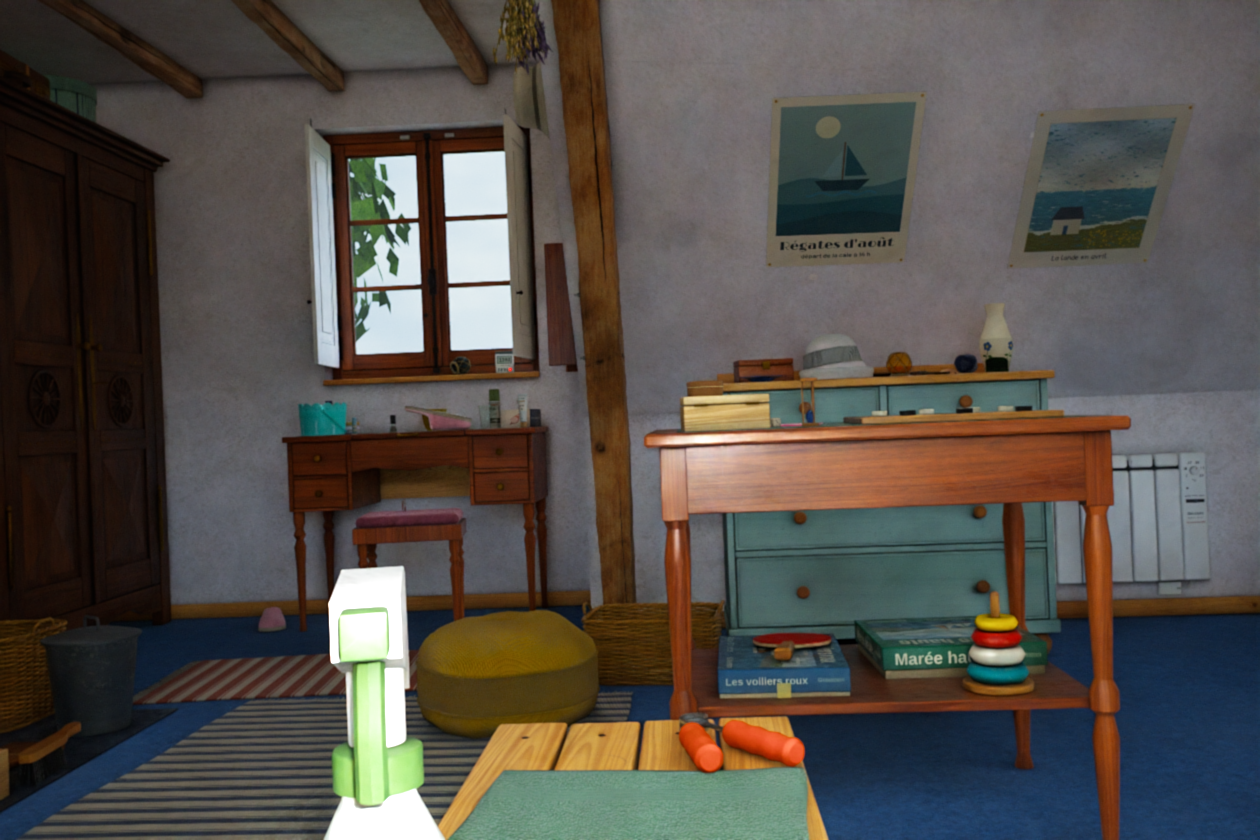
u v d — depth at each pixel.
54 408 4.190
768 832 0.907
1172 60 3.412
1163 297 3.981
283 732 3.077
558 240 5.018
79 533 4.311
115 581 4.557
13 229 3.981
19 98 3.979
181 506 5.095
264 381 5.078
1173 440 4.270
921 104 3.507
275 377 5.076
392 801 0.443
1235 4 3.300
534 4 2.835
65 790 2.681
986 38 3.369
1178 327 4.067
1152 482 4.197
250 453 5.081
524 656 2.903
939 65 3.425
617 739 1.204
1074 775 2.494
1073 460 2.023
